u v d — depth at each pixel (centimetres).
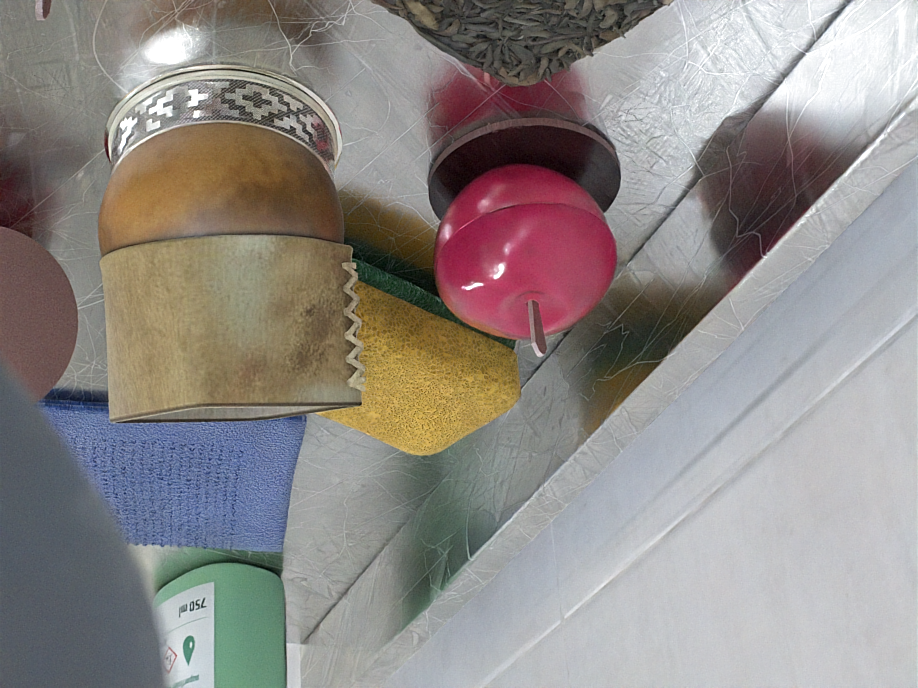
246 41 51.4
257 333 49.7
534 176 55.4
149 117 52.1
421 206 59.8
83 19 49.9
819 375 60.6
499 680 83.6
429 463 77.7
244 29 50.9
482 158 57.0
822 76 52.3
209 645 82.8
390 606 83.0
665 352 59.6
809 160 52.3
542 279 54.4
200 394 48.6
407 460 77.2
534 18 48.2
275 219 50.1
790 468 61.4
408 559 81.7
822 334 60.8
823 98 52.1
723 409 66.9
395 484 79.3
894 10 48.9
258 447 74.0
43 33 50.2
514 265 54.0
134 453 73.8
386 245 61.8
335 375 51.8
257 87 52.4
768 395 63.8
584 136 56.3
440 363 62.8
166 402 49.7
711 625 64.9
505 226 54.0
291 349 50.5
